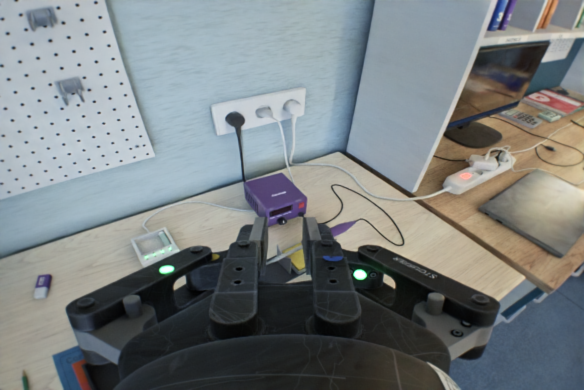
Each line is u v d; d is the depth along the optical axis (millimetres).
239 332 79
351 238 702
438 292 103
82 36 443
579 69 1514
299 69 725
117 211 726
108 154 599
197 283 131
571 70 1549
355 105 910
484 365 1111
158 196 761
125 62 523
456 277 625
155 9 490
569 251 693
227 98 679
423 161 770
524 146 1072
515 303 714
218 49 595
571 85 1583
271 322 89
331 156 961
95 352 91
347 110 907
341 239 699
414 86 697
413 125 747
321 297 89
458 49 577
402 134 787
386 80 753
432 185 878
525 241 718
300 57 704
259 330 84
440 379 51
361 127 898
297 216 736
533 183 870
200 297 130
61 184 607
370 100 825
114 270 611
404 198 816
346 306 85
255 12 580
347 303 87
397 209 782
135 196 725
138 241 658
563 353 1129
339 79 810
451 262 656
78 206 661
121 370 71
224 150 772
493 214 767
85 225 703
